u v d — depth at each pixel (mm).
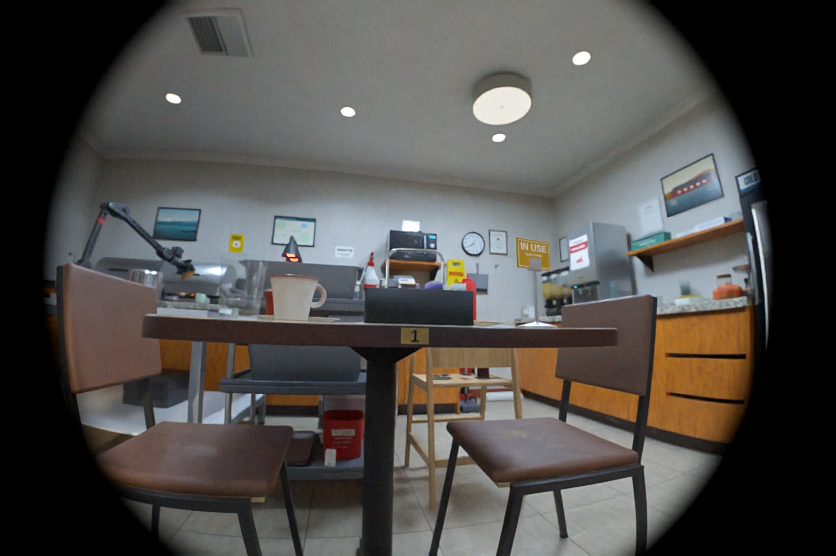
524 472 633
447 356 1453
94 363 556
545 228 4123
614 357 821
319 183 3623
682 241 2231
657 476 1378
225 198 3383
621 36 1806
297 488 1361
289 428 872
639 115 2570
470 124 2900
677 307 1812
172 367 2415
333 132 3064
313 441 1478
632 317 791
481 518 1159
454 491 1391
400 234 3259
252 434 790
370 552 681
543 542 977
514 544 979
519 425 947
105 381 583
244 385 1203
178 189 3293
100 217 1408
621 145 3020
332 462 1264
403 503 1278
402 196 3799
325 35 1959
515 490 600
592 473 640
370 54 2128
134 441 630
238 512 494
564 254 3944
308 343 414
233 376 1318
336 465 1273
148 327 379
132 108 2513
